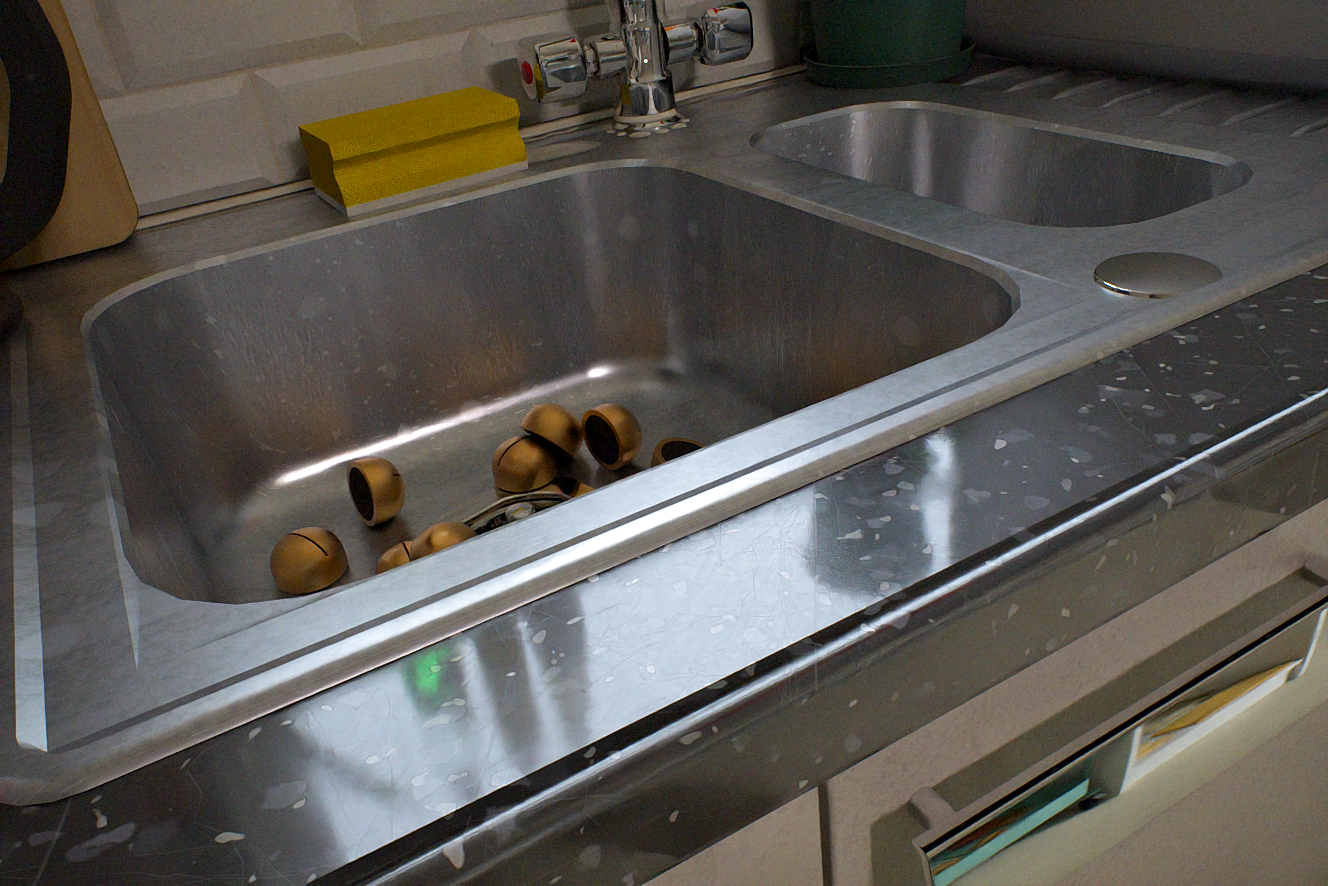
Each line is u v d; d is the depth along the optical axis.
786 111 0.738
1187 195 0.564
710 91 0.833
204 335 0.594
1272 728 0.359
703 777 0.236
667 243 0.682
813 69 0.798
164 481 0.552
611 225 0.689
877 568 0.277
